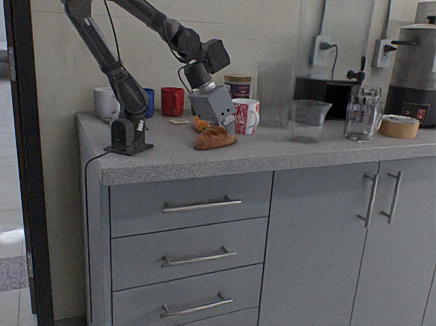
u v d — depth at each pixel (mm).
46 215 1433
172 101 1352
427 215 1378
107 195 908
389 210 1295
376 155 1144
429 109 1400
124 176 868
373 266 1346
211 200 1020
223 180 1016
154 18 911
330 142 1164
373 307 1412
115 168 855
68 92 1341
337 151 1084
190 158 946
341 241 1250
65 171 1414
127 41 1367
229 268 1108
